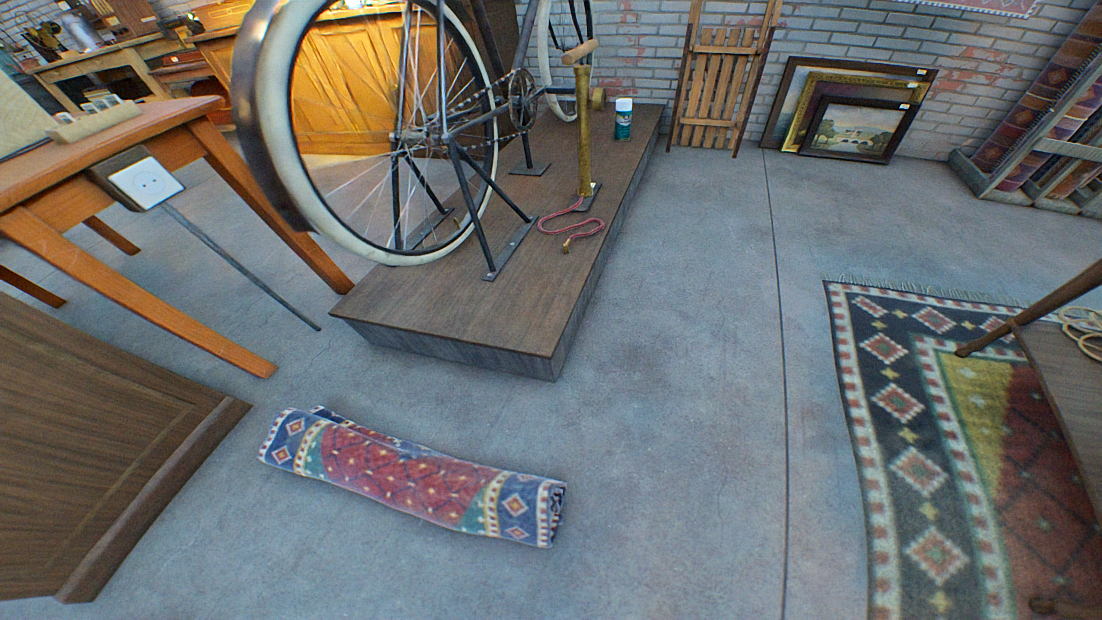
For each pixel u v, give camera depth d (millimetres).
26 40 2084
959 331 941
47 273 1407
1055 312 968
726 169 1654
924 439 744
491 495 636
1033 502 625
